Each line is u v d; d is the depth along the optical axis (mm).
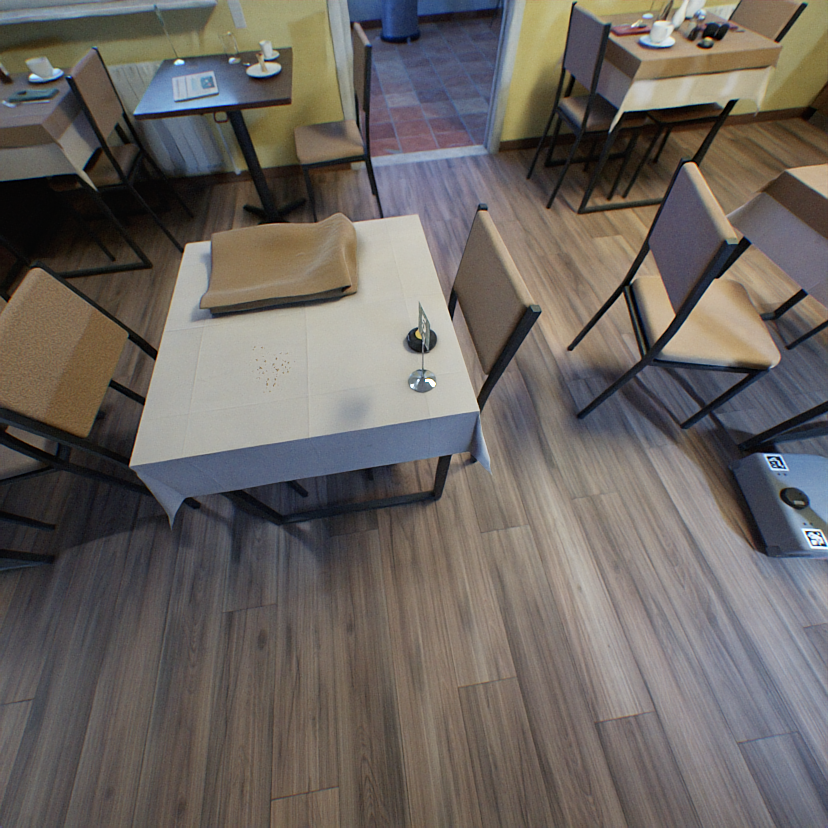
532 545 1260
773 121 2813
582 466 1404
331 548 1278
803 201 1062
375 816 931
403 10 3873
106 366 936
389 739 1008
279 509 1357
